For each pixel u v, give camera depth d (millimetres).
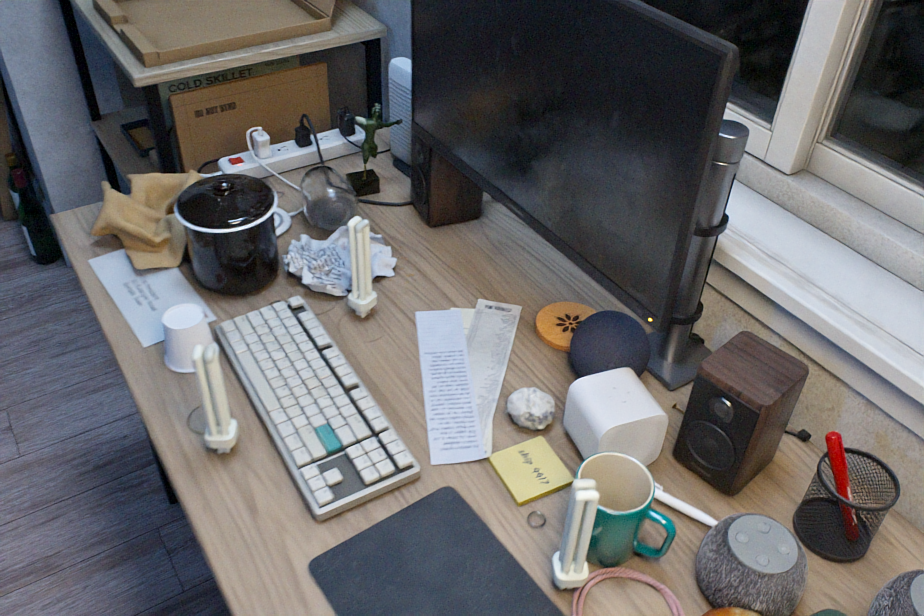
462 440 1013
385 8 1652
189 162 1682
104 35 1550
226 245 1148
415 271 1279
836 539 878
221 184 1146
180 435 1008
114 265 1263
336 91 2000
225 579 859
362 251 1110
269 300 1213
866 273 992
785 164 1081
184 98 1602
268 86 1685
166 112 1745
